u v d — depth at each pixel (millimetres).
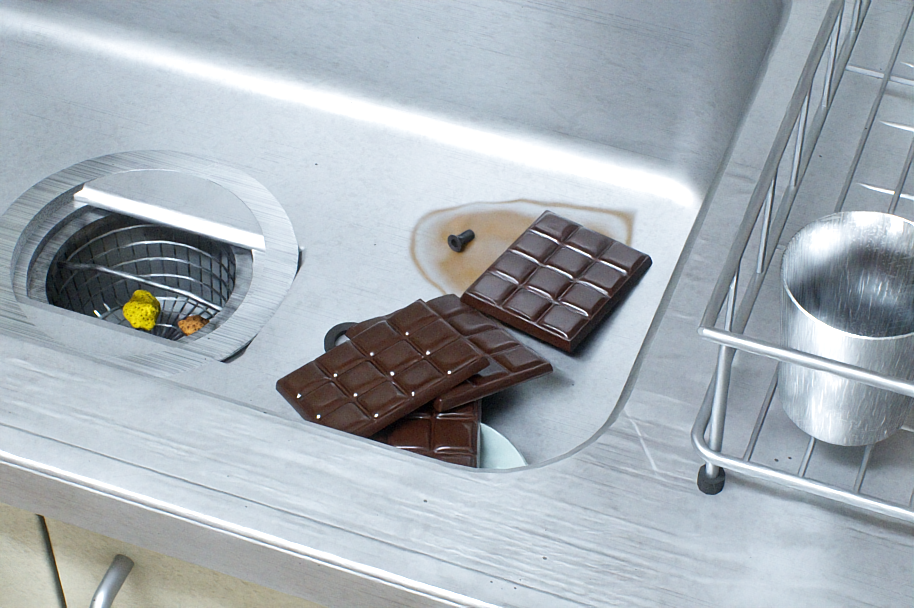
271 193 1354
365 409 1178
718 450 924
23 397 986
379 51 1368
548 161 1361
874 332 948
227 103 1409
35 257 1342
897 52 1093
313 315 1286
